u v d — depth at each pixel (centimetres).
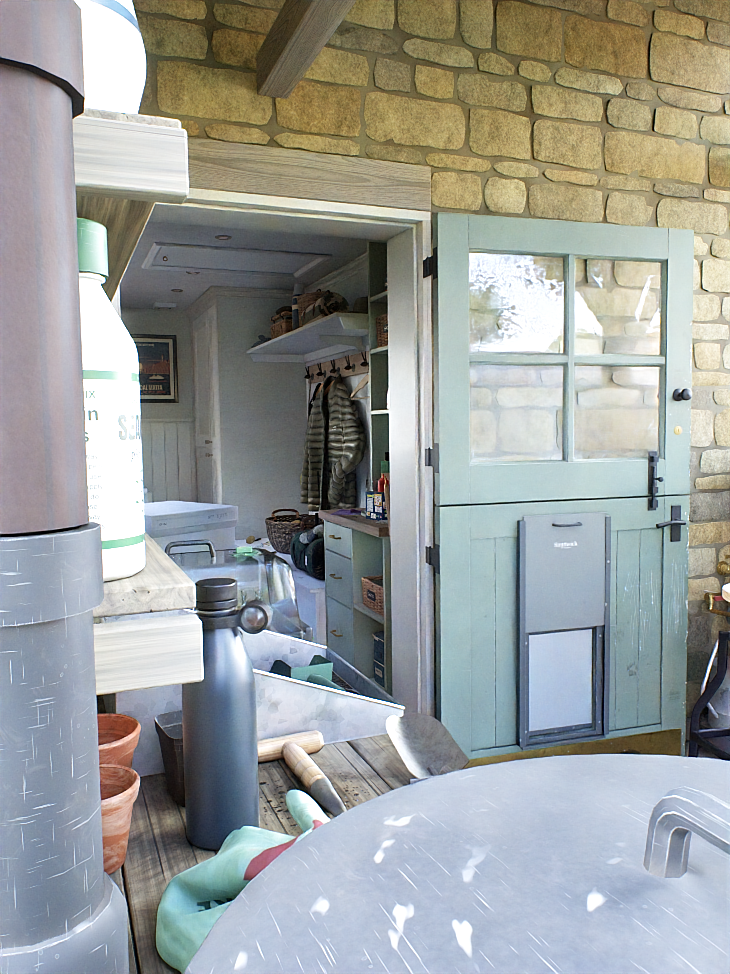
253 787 83.5
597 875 30.8
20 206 33.4
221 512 453.7
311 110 246.4
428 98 262.4
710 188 310.0
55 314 34.8
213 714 80.3
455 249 253.5
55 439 35.0
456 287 254.5
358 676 129.1
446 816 37.1
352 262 494.0
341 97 249.7
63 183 35.2
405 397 280.9
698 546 319.7
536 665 274.9
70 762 36.1
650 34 294.4
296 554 450.4
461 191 267.9
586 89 285.3
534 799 38.4
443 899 30.1
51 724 35.3
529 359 264.5
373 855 33.9
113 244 77.1
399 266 281.0
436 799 39.1
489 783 40.8
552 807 37.4
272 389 596.7
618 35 288.0
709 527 320.3
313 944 28.1
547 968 25.7
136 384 55.3
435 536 262.6
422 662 276.8
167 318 679.0
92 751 37.7
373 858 33.7
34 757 34.9
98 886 38.2
